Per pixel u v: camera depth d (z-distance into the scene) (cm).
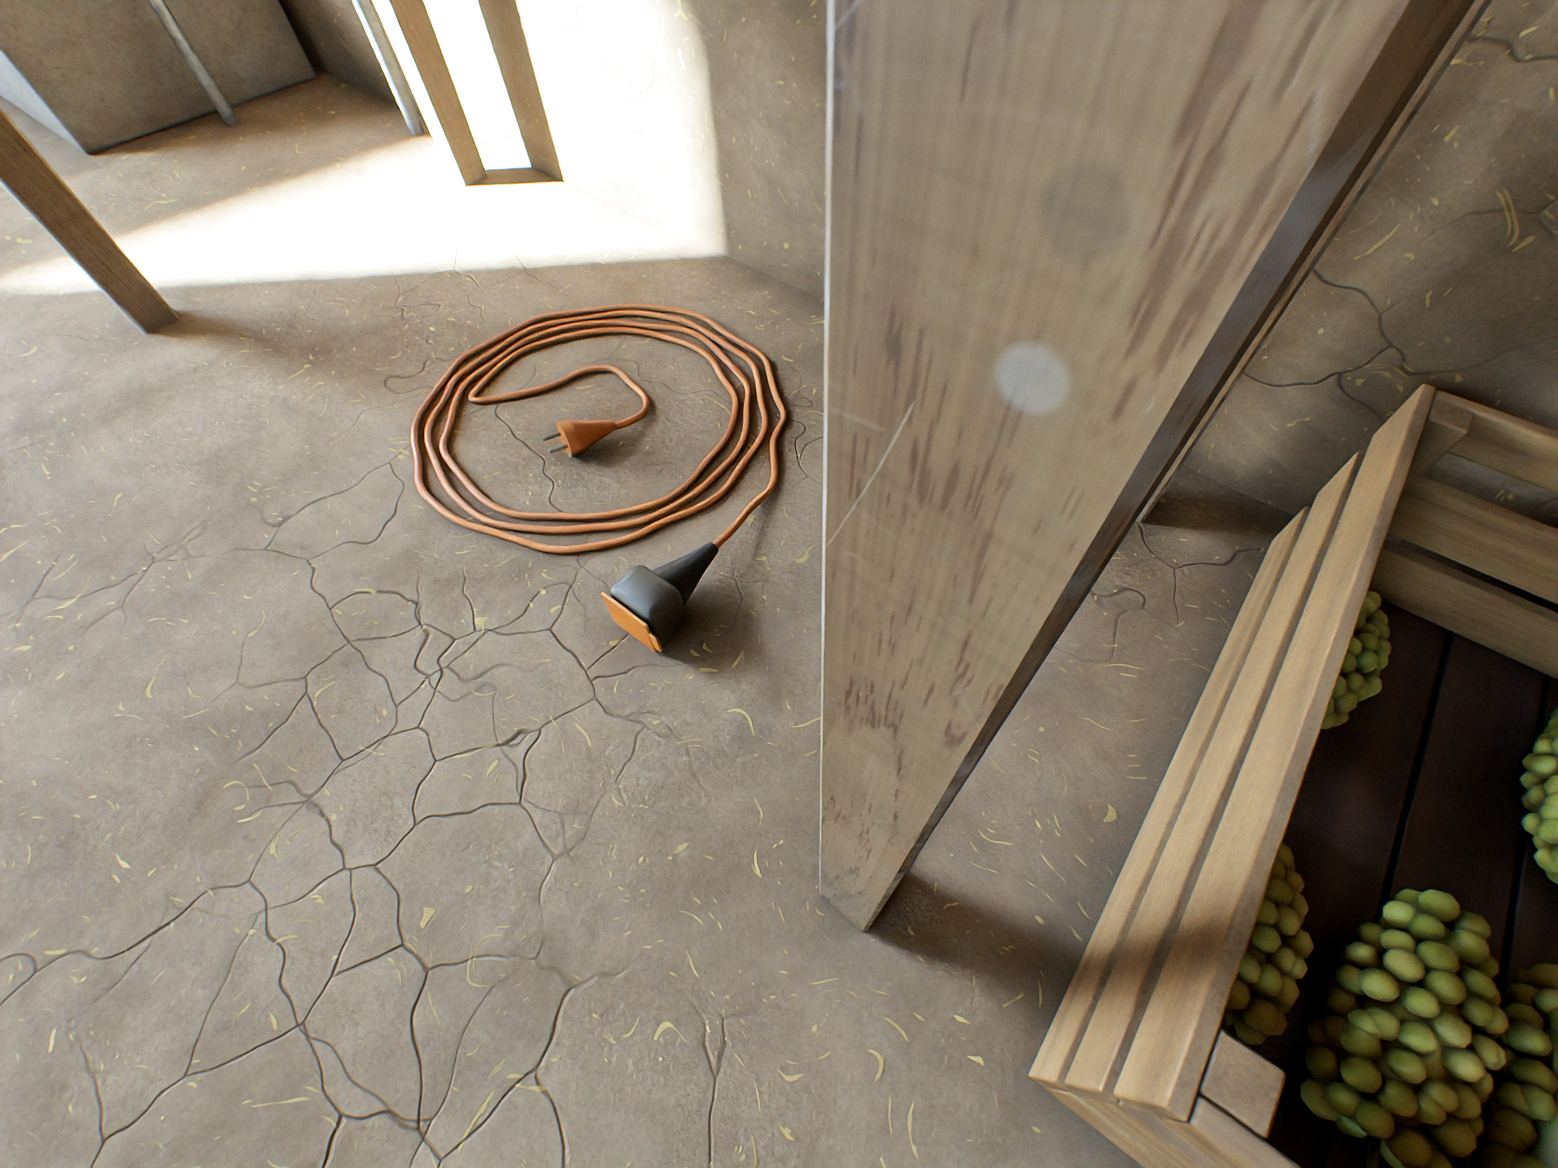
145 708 54.2
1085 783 51.1
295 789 50.6
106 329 81.4
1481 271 45.9
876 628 14.3
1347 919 44.3
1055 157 6.0
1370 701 52.9
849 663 16.5
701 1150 39.1
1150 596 60.5
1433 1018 35.9
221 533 64.1
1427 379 51.8
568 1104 40.2
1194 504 66.5
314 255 90.4
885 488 10.9
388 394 75.1
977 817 49.6
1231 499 66.9
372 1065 41.3
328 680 55.6
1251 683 43.1
